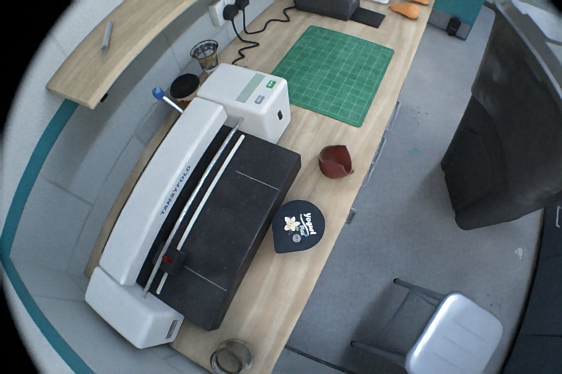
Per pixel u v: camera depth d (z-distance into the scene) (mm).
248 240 573
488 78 821
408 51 826
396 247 1484
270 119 591
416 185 1585
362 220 1527
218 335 581
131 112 604
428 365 751
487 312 794
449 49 1954
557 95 468
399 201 1557
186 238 574
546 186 663
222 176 614
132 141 658
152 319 435
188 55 697
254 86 565
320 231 589
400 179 1595
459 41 2002
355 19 863
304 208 603
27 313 253
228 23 773
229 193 602
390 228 1514
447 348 765
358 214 1536
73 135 447
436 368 747
